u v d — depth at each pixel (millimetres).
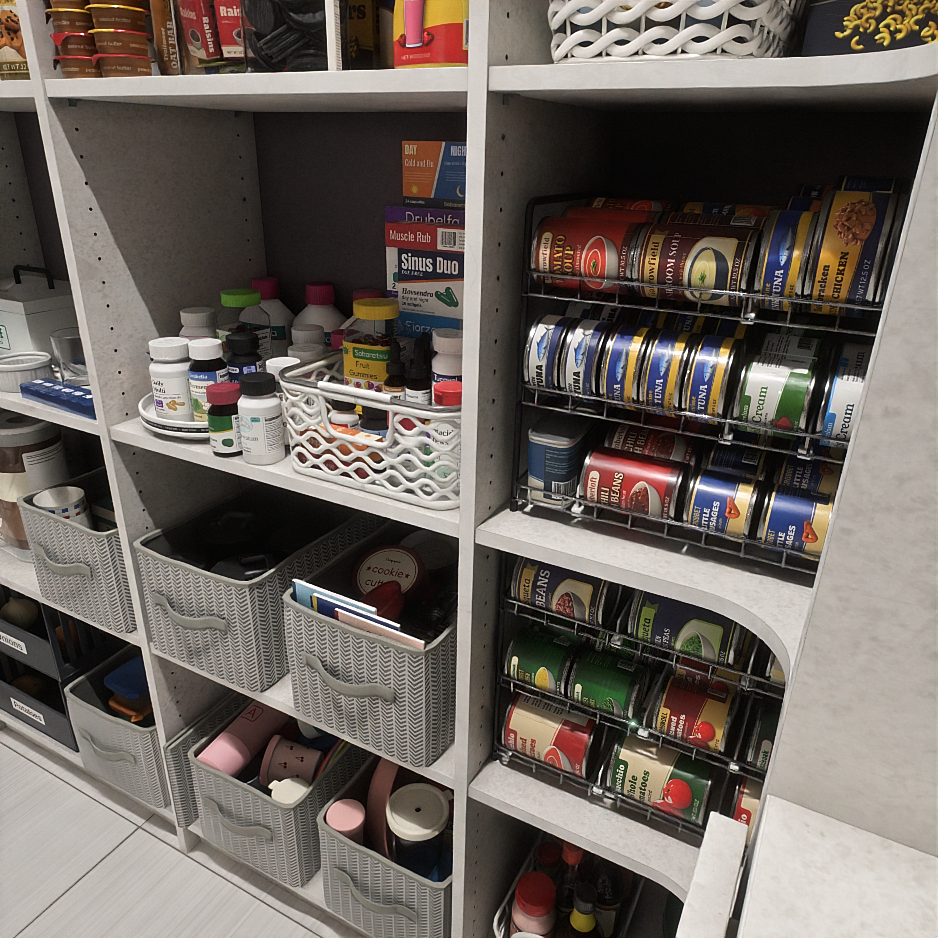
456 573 1289
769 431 674
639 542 785
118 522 1131
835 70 509
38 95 891
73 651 1463
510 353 790
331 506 1378
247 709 1357
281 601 1097
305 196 1184
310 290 1160
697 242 646
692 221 710
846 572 294
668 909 1013
